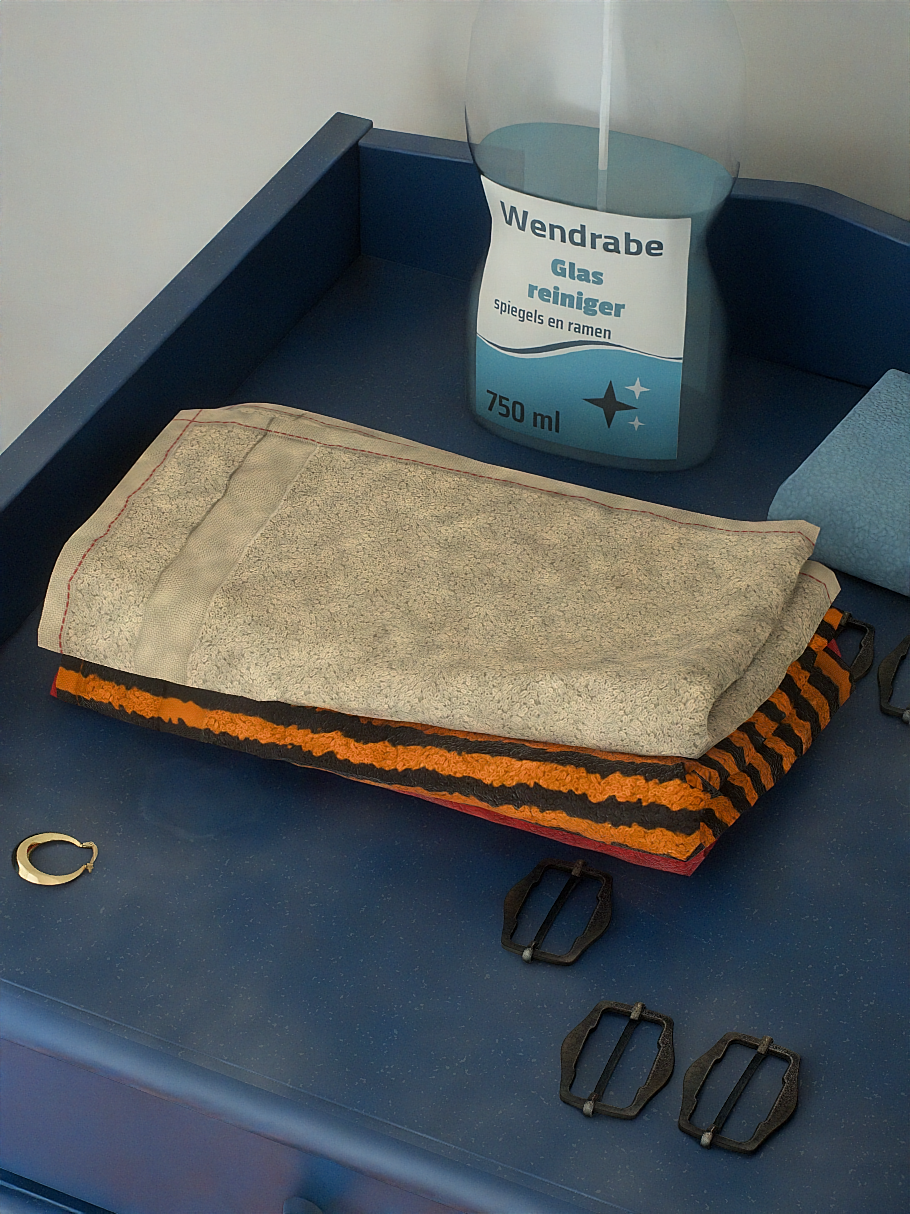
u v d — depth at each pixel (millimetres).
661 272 1109
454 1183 903
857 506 1103
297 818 1018
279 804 1023
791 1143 910
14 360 1523
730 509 1148
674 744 963
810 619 1035
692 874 998
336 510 1069
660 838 960
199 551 1050
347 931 977
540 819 976
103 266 1458
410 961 967
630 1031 940
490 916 983
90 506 1121
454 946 972
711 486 1159
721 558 1047
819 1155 906
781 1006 952
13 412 1545
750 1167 903
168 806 1022
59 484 1094
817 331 1202
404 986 959
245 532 1059
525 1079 929
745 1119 917
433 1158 907
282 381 1212
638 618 1022
